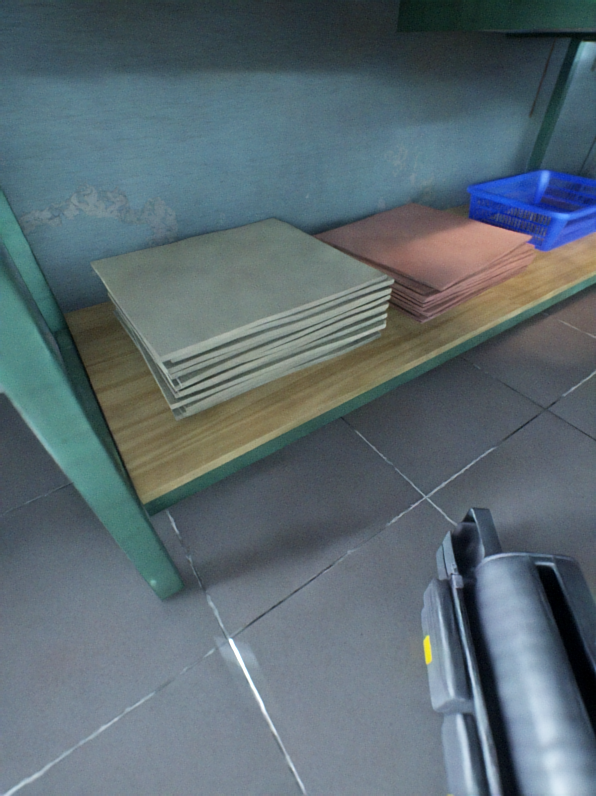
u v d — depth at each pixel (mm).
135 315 607
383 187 1260
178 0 710
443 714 481
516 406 899
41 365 275
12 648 535
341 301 676
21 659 525
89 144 761
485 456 790
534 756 329
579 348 1072
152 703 491
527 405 901
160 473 546
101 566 622
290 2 813
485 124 1359
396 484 740
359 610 574
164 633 551
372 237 999
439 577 596
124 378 702
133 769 443
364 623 561
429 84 1131
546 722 332
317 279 698
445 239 991
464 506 704
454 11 770
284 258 765
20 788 430
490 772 338
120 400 659
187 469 551
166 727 473
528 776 329
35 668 517
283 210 1099
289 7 817
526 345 1082
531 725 341
